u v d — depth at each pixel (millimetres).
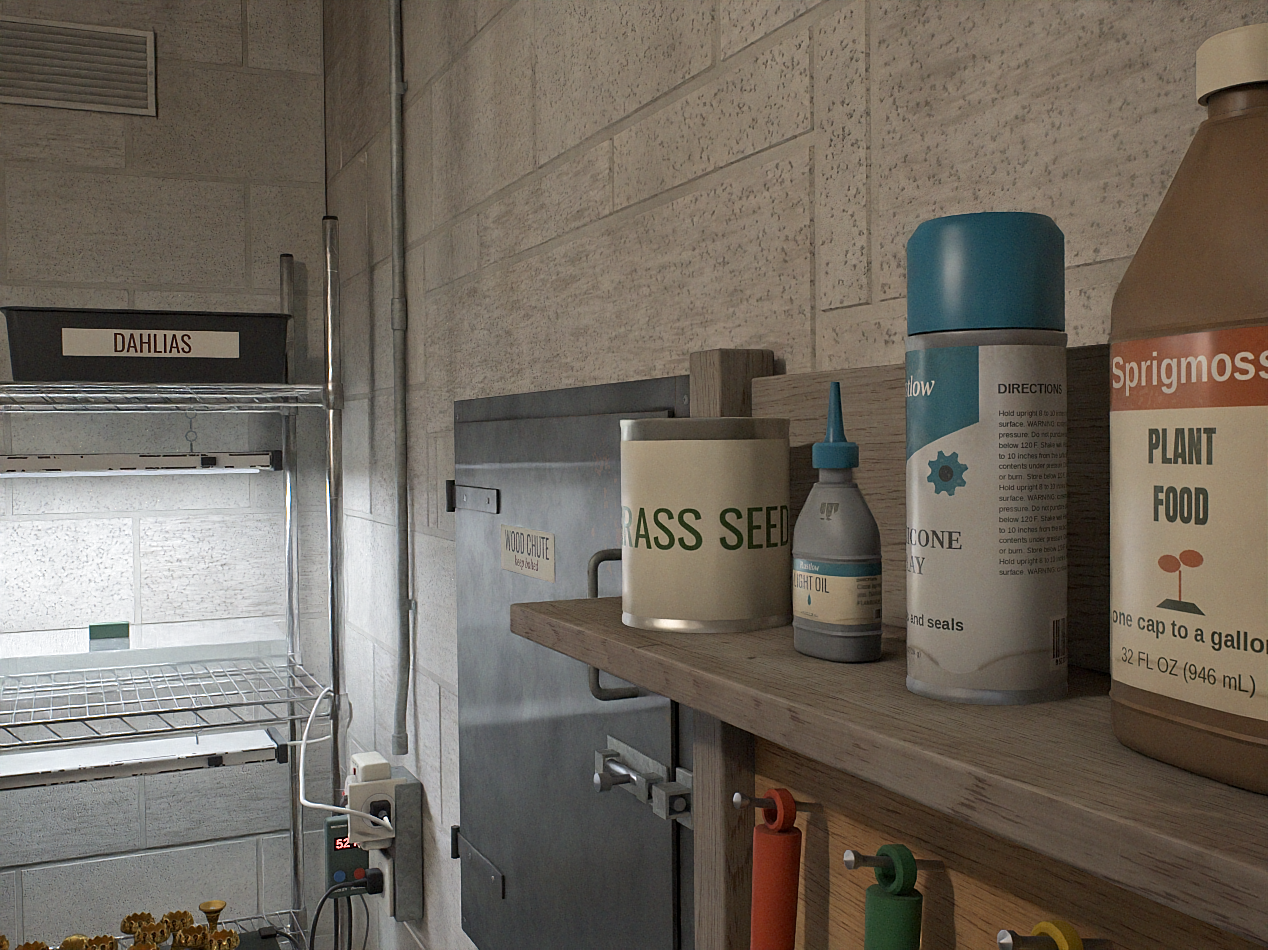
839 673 579
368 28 2032
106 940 2017
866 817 745
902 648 645
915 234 530
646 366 1085
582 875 1211
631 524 728
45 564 2187
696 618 704
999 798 399
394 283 1824
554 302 1284
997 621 506
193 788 2296
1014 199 665
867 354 789
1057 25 634
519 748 1373
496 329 1457
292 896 2333
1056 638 515
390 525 1962
